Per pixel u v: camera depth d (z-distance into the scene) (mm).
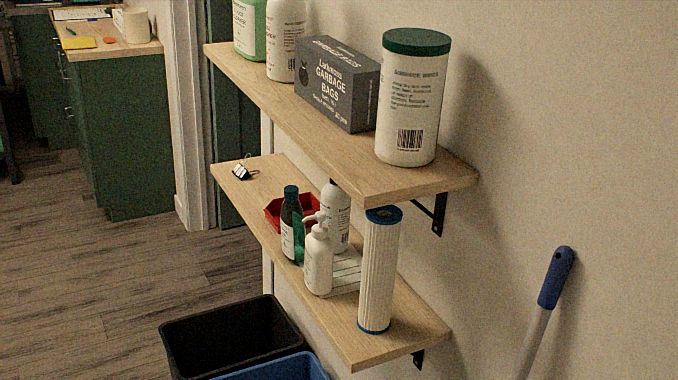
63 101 3942
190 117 3013
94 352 2521
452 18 1040
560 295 934
